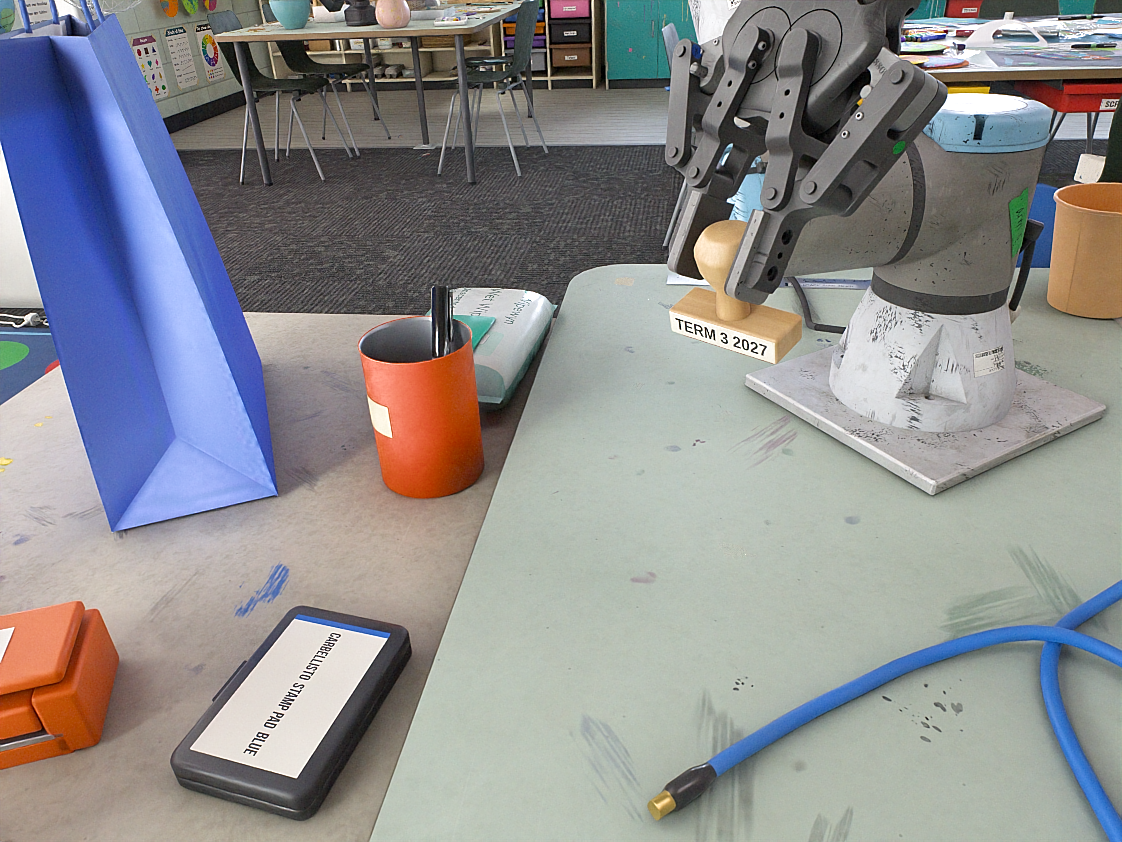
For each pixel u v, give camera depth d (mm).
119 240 512
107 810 382
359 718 403
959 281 536
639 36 5847
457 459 575
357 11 3724
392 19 3553
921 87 296
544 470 573
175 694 440
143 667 458
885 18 311
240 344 654
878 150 311
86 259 499
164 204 489
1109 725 375
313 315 884
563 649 429
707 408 638
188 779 382
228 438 567
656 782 360
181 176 645
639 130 4794
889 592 455
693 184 372
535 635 438
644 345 739
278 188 3993
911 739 373
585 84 6175
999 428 574
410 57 6657
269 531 560
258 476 584
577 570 482
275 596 503
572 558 491
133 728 422
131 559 540
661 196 3588
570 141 4619
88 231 498
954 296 543
